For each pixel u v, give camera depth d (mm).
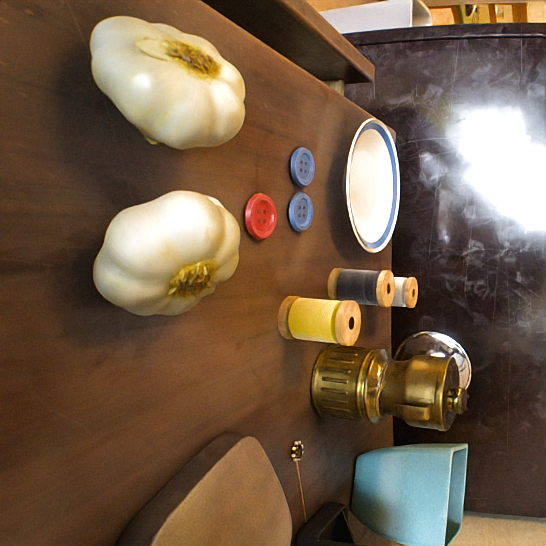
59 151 105
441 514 290
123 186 124
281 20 249
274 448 217
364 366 267
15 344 98
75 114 108
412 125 457
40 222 101
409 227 465
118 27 103
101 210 117
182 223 113
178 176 148
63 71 105
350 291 284
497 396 467
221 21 160
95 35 102
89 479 115
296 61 322
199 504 139
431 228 463
